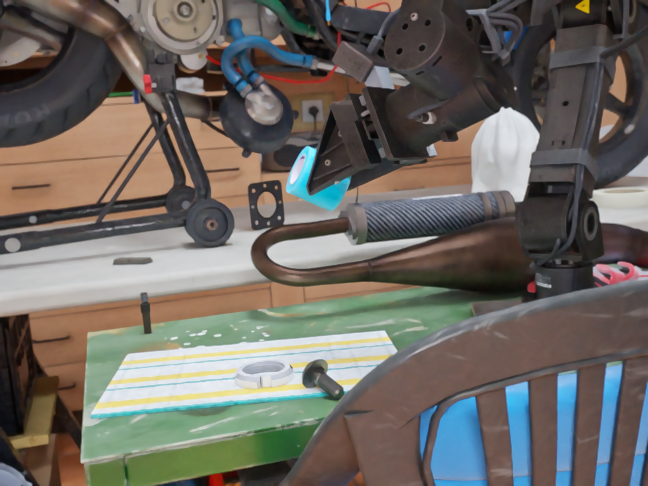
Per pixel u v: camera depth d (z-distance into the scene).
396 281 1.013
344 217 1.090
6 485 1.039
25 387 1.403
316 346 0.869
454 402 0.541
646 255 1.092
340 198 0.787
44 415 1.368
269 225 1.470
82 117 1.387
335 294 2.694
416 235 1.108
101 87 1.369
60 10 1.233
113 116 2.408
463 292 1.089
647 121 1.703
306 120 3.004
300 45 1.612
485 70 0.671
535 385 0.554
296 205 1.846
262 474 0.734
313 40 1.615
